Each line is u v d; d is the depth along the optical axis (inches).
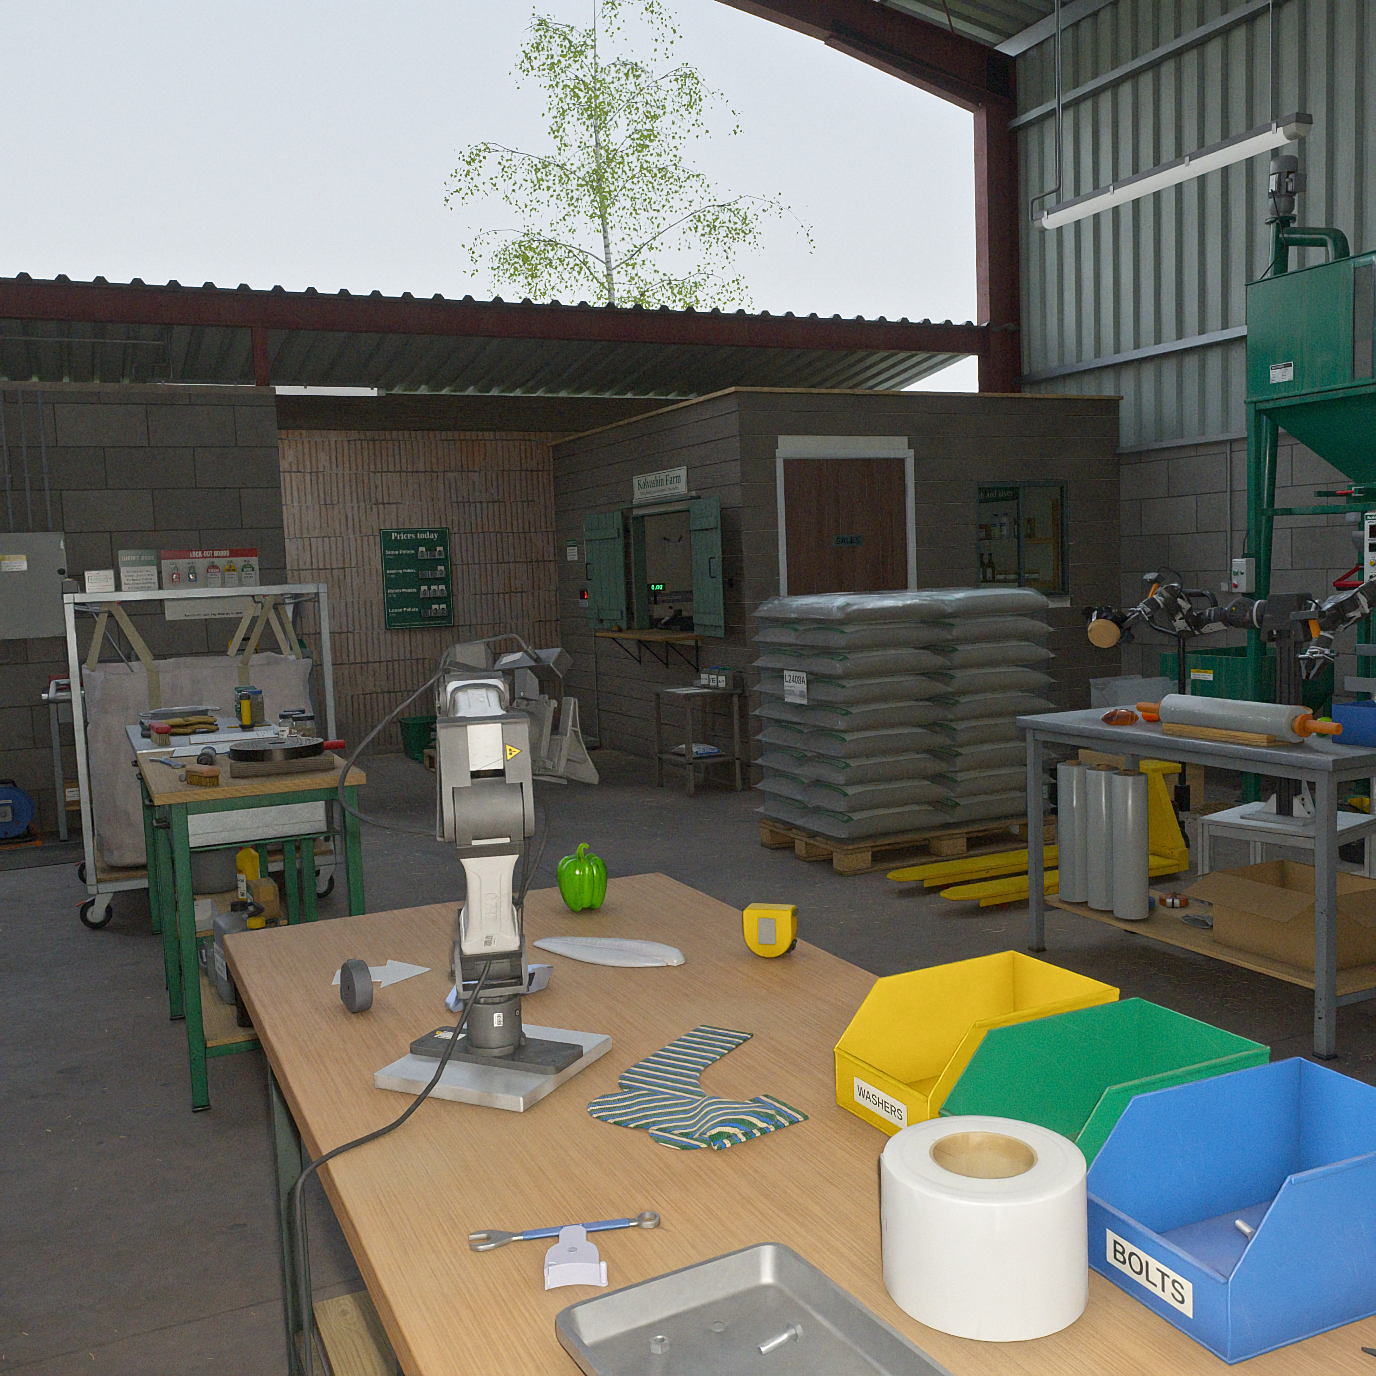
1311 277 259.31
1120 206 377.62
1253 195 336.20
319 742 149.87
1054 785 280.62
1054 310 403.43
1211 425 352.13
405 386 416.62
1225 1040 47.91
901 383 474.10
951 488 343.95
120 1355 97.08
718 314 375.00
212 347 359.96
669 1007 67.69
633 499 378.18
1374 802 192.57
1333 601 165.02
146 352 358.75
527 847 57.88
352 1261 109.15
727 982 71.37
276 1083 83.73
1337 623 164.26
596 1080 58.41
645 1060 60.20
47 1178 126.77
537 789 341.52
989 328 413.46
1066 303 398.48
